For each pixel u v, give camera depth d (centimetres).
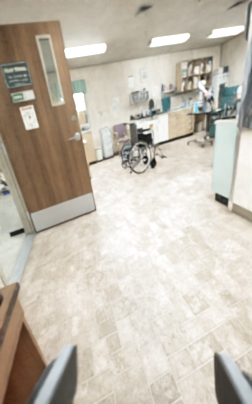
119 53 458.5
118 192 312.1
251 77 142.6
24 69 185.1
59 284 156.8
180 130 599.3
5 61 178.1
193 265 144.8
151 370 92.8
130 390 87.9
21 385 68.9
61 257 188.8
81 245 199.9
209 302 116.7
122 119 578.4
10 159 205.6
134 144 350.6
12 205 238.5
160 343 102.5
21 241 234.9
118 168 449.1
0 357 42.0
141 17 303.3
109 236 203.7
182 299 122.2
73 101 211.3
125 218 230.9
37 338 119.6
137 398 84.9
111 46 399.3
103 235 207.9
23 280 170.5
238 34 543.4
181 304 119.4
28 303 146.0
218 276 131.7
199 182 279.0
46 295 149.3
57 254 194.7
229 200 196.8
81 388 92.4
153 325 111.6
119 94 551.1
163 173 348.7
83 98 528.6
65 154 226.3
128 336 109.1
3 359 42.9
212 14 358.2
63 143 221.4
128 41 393.9
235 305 111.8
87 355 104.8
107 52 430.8
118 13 274.6
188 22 369.2
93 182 391.6
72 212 253.7
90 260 175.4
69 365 8.2
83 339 113.0
